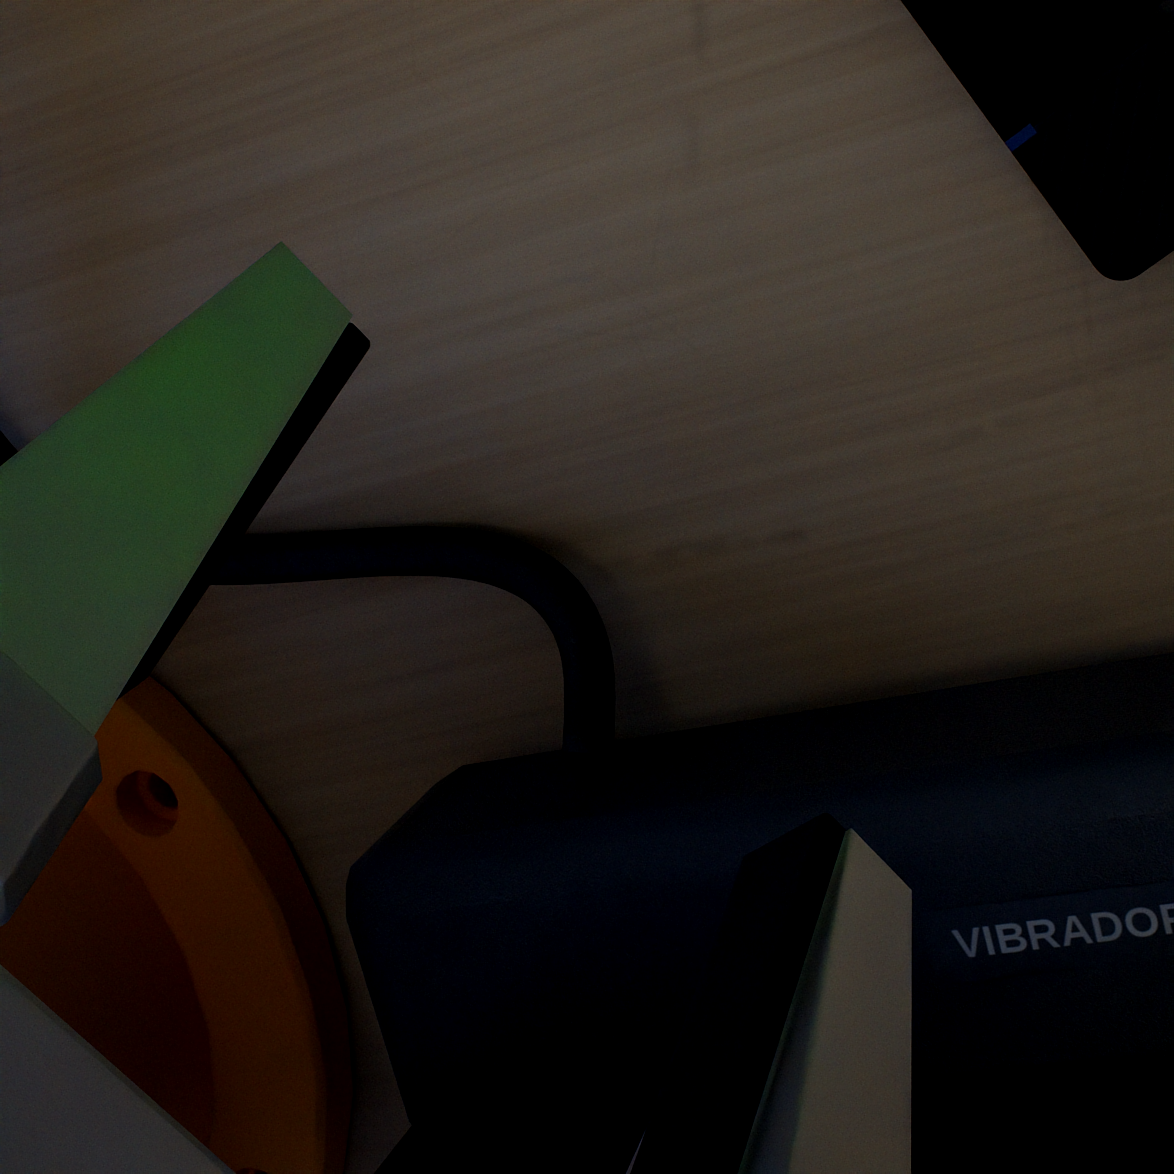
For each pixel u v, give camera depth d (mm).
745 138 289
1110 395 284
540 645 316
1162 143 264
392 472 315
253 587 326
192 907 331
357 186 306
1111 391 284
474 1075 289
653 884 275
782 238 291
